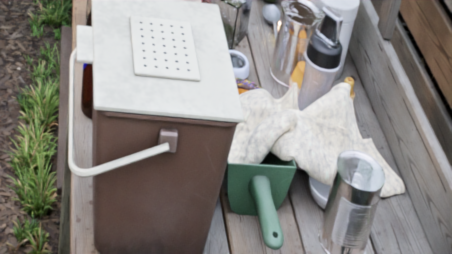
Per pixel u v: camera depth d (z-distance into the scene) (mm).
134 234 1100
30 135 2620
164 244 1117
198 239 1122
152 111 996
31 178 2461
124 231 1095
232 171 1191
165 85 1037
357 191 1146
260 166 1196
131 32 1103
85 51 1059
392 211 1313
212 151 1046
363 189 1142
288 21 1454
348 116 1412
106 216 1077
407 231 1285
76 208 1170
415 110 1343
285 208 1264
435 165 1263
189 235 1116
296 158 1220
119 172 1042
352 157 1196
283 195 1229
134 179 1051
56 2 3176
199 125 1022
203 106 1022
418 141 1324
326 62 1320
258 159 1251
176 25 1139
